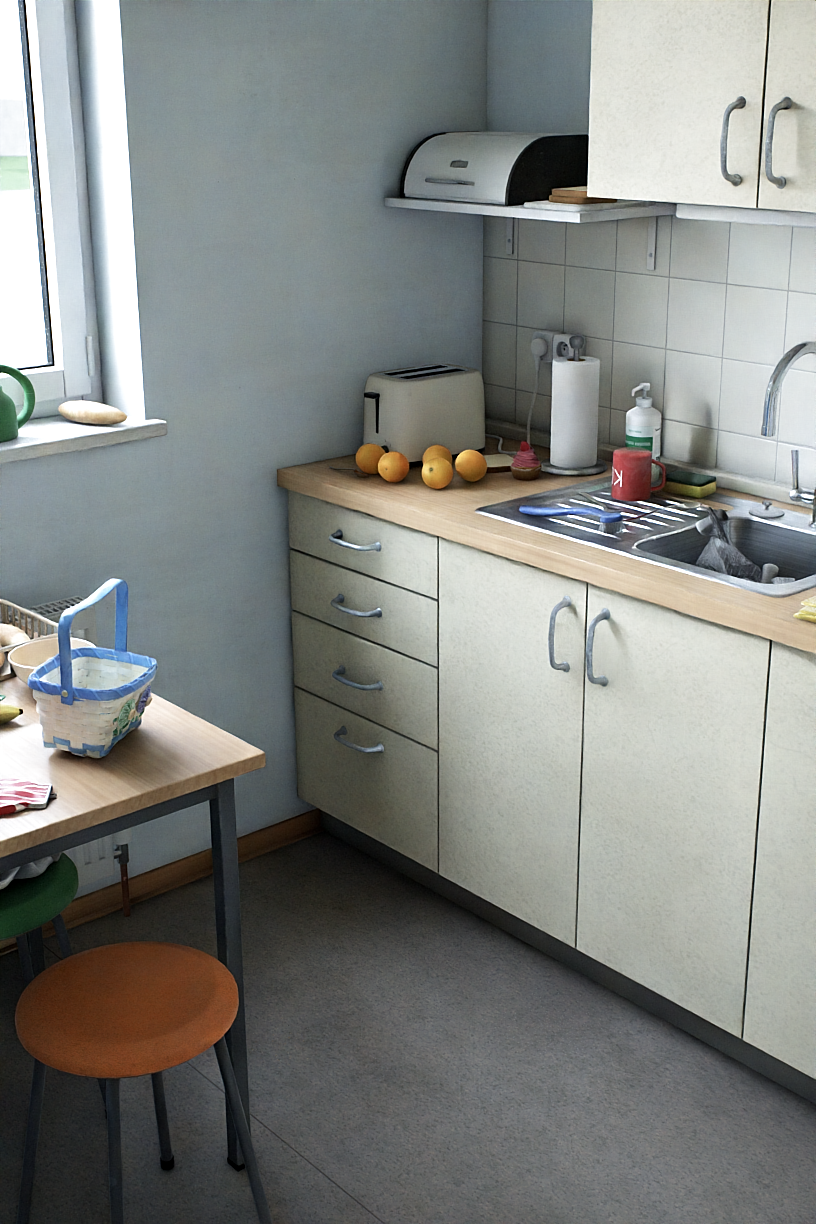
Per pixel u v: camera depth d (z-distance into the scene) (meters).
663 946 2.832
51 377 3.150
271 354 3.325
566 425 3.313
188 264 3.137
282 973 3.136
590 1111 2.711
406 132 3.419
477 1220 2.455
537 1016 2.986
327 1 3.203
